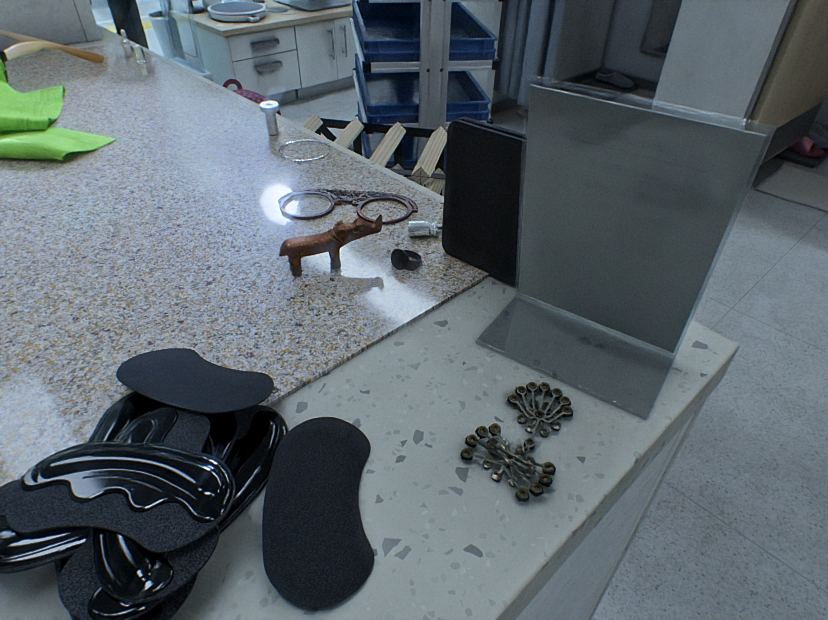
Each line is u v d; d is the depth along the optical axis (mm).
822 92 2507
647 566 1161
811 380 1597
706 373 333
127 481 236
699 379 328
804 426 1464
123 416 283
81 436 282
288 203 476
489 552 243
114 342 336
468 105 1770
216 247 420
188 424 266
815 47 2136
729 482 1325
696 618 1084
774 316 1821
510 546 246
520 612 255
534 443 284
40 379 312
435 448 285
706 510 1267
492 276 405
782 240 2196
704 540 1209
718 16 1999
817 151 2824
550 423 297
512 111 3258
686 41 2109
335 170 528
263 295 376
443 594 229
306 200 481
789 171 2679
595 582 432
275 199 481
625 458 283
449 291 384
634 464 283
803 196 2476
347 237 392
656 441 298
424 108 1693
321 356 331
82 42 864
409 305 371
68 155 539
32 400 300
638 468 299
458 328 359
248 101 678
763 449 1403
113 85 702
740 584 1137
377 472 273
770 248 2147
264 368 323
